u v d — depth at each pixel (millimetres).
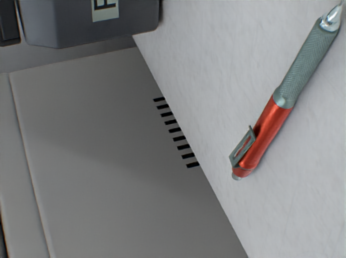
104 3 349
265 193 277
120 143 535
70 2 341
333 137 205
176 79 381
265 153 267
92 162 516
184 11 335
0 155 519
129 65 624
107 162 517
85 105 574
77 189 492
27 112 564
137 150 529
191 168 514
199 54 326
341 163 203
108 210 476
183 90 372
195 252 447
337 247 218
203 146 357
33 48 706
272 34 234
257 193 287
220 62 297
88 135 542
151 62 436
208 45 309
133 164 516
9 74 611
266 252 292
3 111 564
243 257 444
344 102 193
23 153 523
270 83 246
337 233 216
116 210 476
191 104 362
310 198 232
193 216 474
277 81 239
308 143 224
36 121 555
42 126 550
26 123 552
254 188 290
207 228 465
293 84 210
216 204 484
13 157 518
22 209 474
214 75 310
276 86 241
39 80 602
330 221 219
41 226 463
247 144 254
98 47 740
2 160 515
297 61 200
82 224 464
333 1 185
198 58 329
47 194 487
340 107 196
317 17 197
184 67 359
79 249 446
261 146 252
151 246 450
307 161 228
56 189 491
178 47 362
